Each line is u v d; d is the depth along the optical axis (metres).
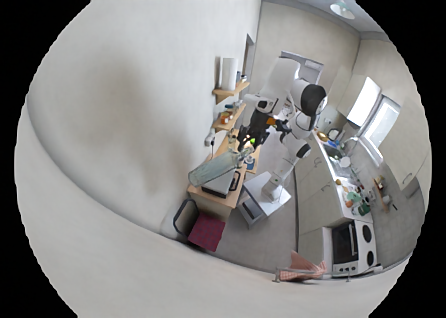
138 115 0.302
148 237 0.288
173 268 0.140
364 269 0.318
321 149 1.359
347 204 0.754
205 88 0.640
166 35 0.243
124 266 0.064
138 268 0.078
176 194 0.710
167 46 0.274
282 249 1.255
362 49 0.590
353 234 0.576
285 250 1.243
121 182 0.306
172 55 0.315
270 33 1.323
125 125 0.271
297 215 1.590
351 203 0.715
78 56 0.068
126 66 0.195
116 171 0.280
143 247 0.160
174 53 0.318
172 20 0.218
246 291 0.146
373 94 0.672
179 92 0.444
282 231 1.426
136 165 0.355
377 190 0.618
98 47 0.099
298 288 0.227
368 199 0.690
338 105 1.310
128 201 0.348
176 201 0.734
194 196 0.895
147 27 0.171
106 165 0.243
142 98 0.292
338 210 0.801
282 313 0.064
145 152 0.381
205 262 0.376
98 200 0.229
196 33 0.351
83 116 0.148
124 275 0.051
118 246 0.094
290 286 0.262
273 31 1.276
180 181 0.717
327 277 0.564
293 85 0.283
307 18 0.828
